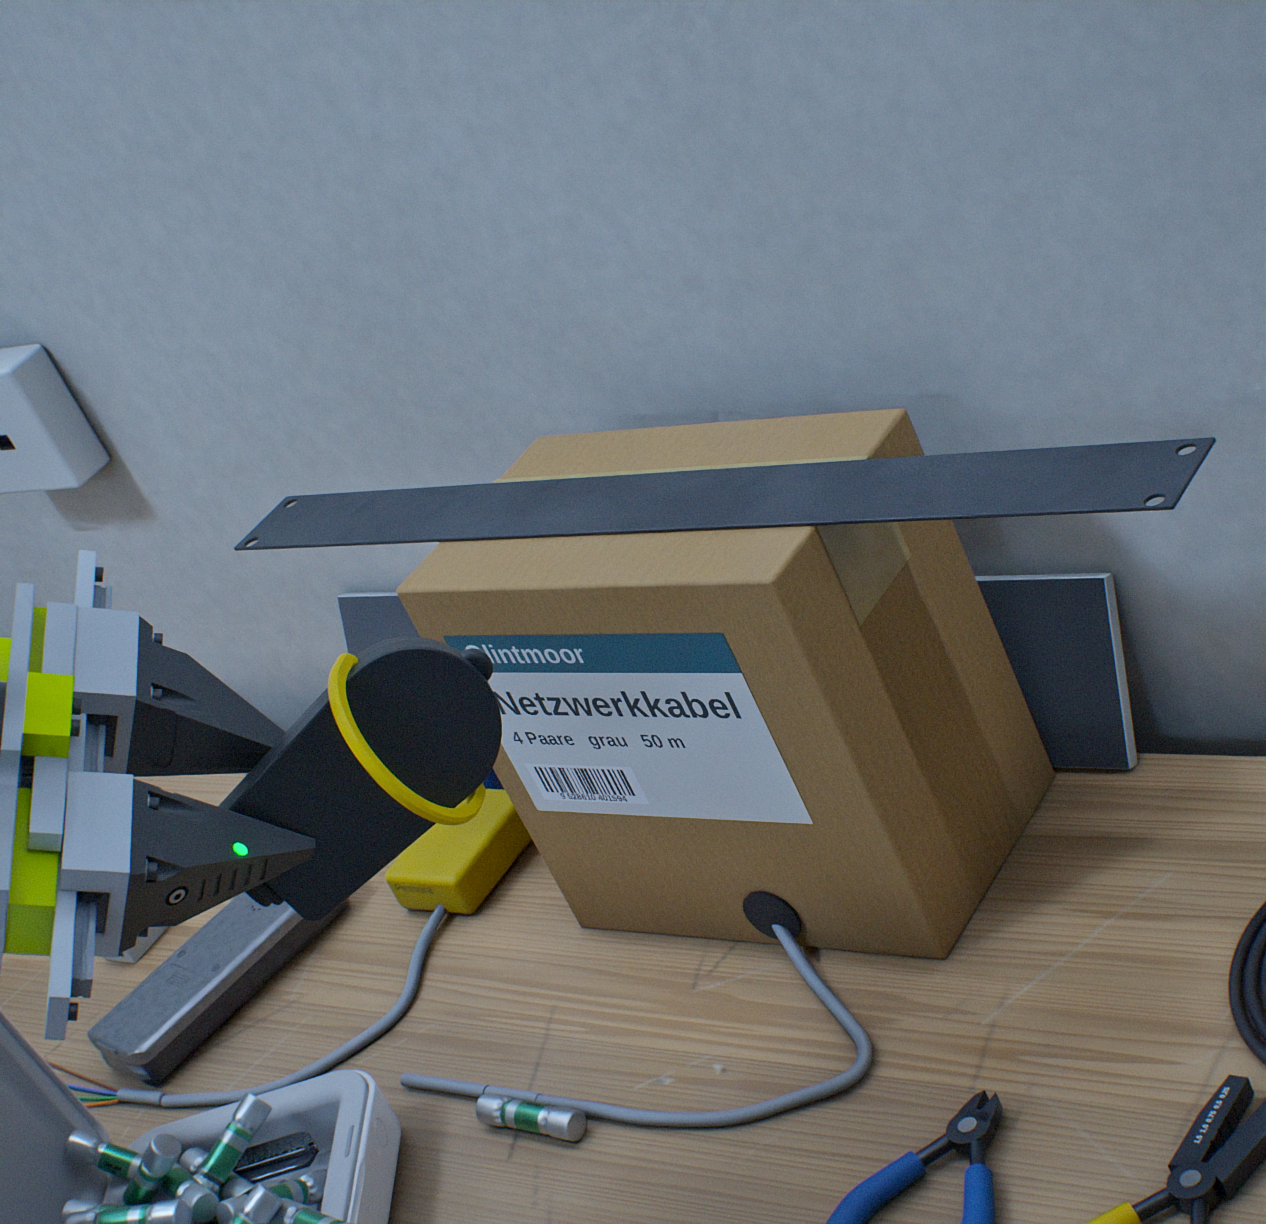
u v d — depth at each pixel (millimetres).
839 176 985
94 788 755
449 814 783
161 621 1455
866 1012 998
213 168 1173
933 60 927
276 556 1352
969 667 1021
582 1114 1004
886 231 990
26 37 1182
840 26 938
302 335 1219
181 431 1323
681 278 1064
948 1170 905
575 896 1114
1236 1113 863
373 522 1097
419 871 1176
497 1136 1027
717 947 1075
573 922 1135
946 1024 972
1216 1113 861
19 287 1314
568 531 1009
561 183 1064
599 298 1097
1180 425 978
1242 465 975
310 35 1084
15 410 1335
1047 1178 881
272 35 1096
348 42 1075
